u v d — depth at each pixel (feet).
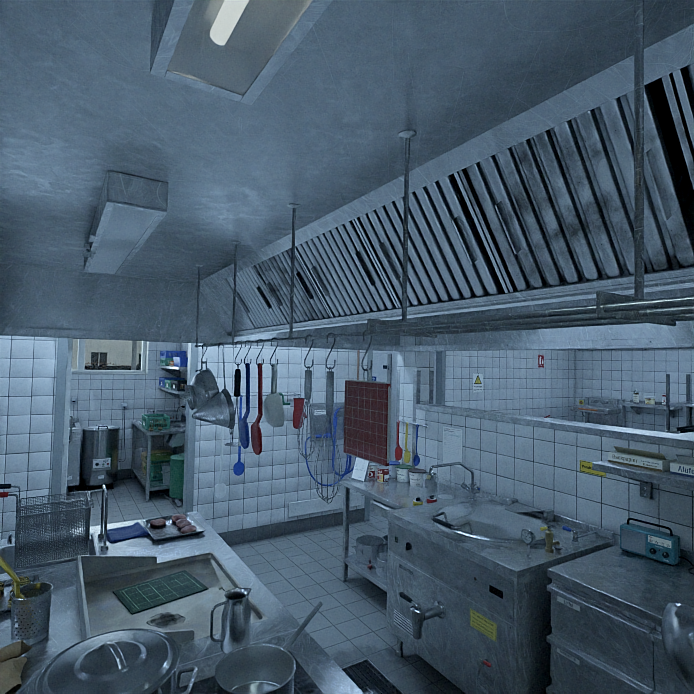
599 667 6.504
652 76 2.682
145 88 3.123
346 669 9.302
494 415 11.161
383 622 10.980
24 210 5.800
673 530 7.894
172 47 2.240
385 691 8.717
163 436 24.465
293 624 5.322
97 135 3.799
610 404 23.329
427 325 2.918
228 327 11.209
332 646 10.007
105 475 21.336
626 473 7.479
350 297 6.535
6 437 12.188
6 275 9.223
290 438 16.435
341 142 3.825
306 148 3.947
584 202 3.397
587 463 9.190
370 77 2.948
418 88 3.054
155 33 2.330
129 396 23.648
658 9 2.339
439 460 12.704
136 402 23.814
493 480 11.134
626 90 2.809
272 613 5.544
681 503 7.809
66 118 3.539
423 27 2.501
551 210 3.631
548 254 3.865
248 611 4.863
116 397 23.336
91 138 3.853
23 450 12.370
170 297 10.844
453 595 8.238
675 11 2.350
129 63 2.862
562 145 3.289
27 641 4.814
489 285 4.498
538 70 2.841
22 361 12.396
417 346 13.647
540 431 10.113
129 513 18.290
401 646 9.709
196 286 11.162
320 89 3.090
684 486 6.789
